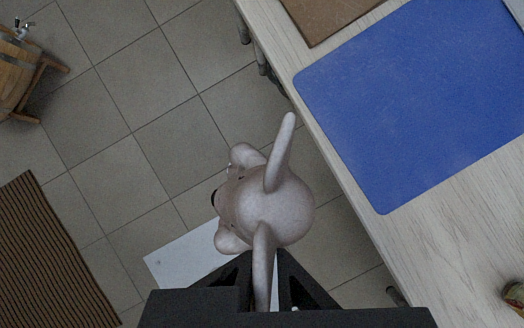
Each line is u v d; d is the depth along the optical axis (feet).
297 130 3.692
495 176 1.178
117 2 3.775
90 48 3.817
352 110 1.194
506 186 1.177
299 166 3.705
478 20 1.153
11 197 3.927
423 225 1.202
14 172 3.938
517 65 1.150
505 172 1.176
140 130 3.813
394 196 1.196
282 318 0.263
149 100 3.793
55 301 3.948
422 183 1.187
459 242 1.196
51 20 3.836
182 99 3.766
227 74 3.721
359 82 1.189
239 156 0.711
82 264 3.896
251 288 0.372
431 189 1.195
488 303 1.197
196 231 3.768
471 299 1.200
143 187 3.837
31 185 3.901
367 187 1.201
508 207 1.179
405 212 1.205
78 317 3.936
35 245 3.938
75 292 3.922
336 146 1.203
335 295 3.732
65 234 3.896
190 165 3.789
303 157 3.699
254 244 0.378
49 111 3.880
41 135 3.897
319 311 0.265
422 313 0.253
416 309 0.256
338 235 3.705
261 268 0.351
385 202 1.199
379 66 1.182
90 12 3.801
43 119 3.888
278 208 0.435
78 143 3.871
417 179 1.188
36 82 3.695
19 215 3.937
